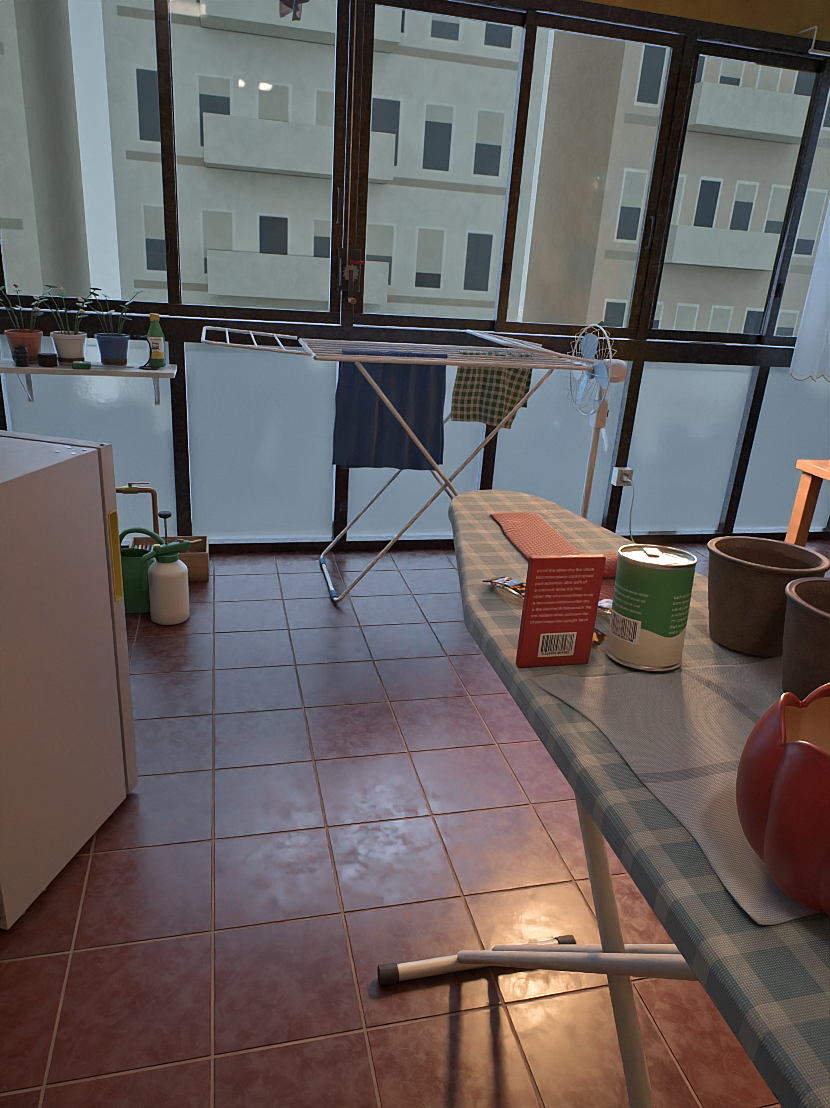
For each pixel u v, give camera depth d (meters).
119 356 2.824
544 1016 1.368
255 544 3.352
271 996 1.369
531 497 1.305
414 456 2.889
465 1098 1.224
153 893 1.567
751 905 0.477
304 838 1.743
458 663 2.554
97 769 1.669
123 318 2.908
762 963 0.440
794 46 3.140
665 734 0.653
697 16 3.010
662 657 0.742
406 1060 1.276
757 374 3.651
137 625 2.657
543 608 0.725
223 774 1.936
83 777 1.620
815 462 2.291
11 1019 1.296
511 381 3.031
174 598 2.638
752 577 0.762
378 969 1.409
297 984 1.395
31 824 1.468
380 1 2.779
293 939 1.485
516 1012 1.372
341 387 2.728
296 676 2.408
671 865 0.509
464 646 2.671
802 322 3.509
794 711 0.526
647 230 3.284
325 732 2.135
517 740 2.161
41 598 1.404
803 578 0.737
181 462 3.161
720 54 3.125
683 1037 1.348
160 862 1.647
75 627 1.519
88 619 1.558
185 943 1.460
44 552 1.395
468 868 1.691
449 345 3.151
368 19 2.791
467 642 2.700
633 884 1.679
